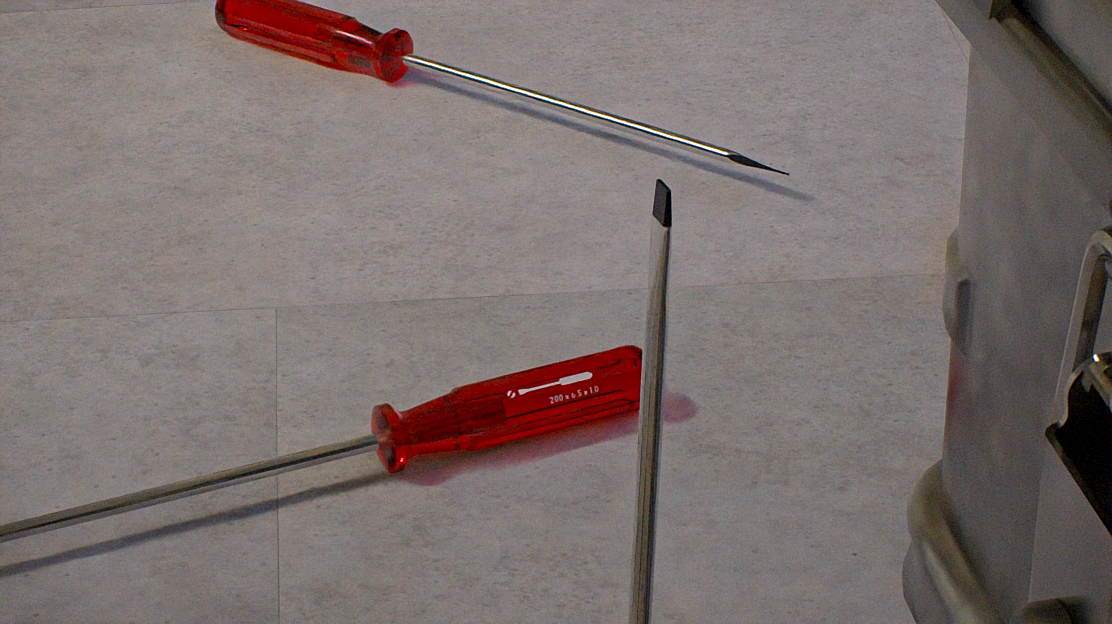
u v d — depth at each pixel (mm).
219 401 1021
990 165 562
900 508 957
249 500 965
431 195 1160
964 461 600
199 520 954
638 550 687
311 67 1270
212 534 947
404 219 1142
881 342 1054
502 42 1292
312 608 910
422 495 967
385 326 1067
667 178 1172
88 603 912
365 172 1179
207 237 1130
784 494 966
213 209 1151
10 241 1129
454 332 1063
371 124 1218
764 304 1080
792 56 1276
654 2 1330
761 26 1306
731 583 920
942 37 1295
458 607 910
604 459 986
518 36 1297
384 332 1063
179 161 1190
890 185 1165
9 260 1115
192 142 1205
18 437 1000
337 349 1053
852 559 931
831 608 907
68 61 1280
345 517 955
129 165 1187
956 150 1193
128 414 1014
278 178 1175
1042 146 532
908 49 1283
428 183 1169
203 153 1196
